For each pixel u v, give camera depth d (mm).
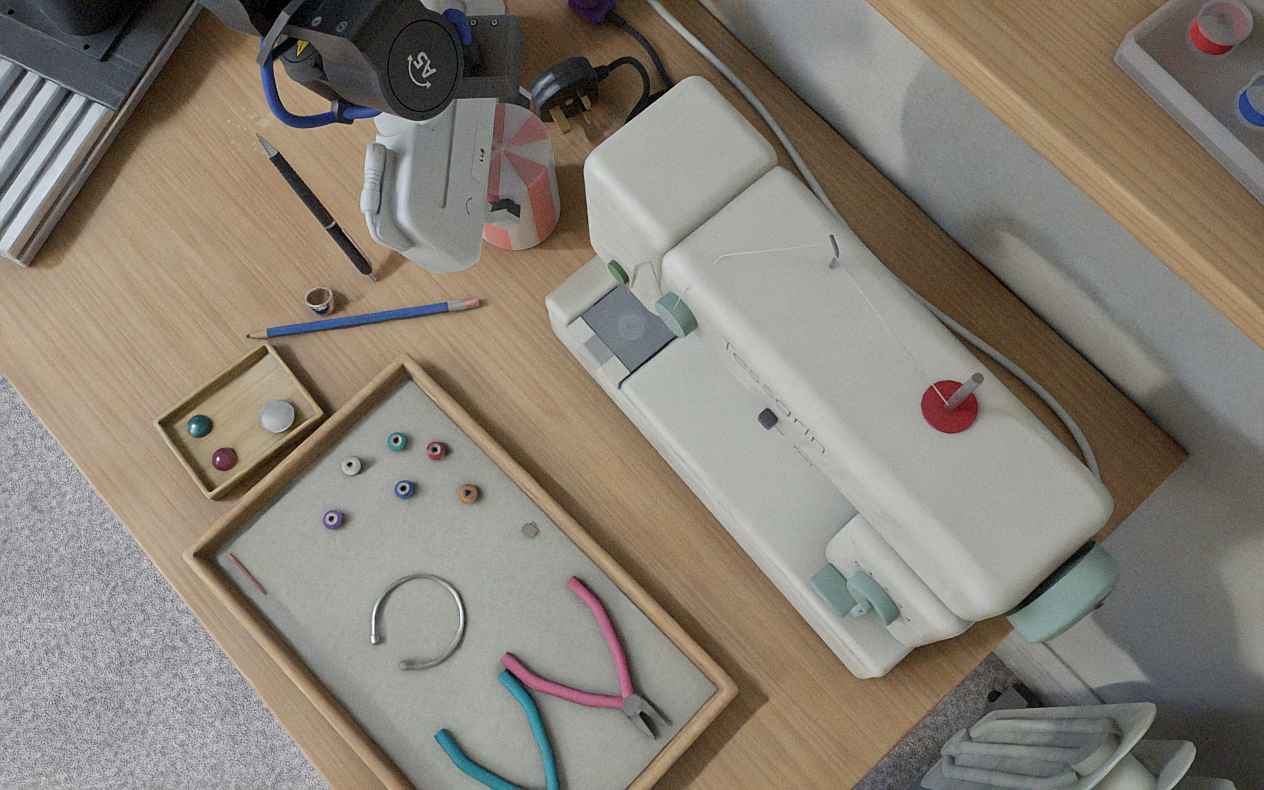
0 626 1573
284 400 872
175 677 1549
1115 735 961
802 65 901
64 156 902
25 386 884
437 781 792
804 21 855
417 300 895
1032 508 588
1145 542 1006
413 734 801
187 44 961
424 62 644
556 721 801
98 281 906
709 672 796
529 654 813
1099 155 456
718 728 804
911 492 592
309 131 937
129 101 935
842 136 927
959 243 899
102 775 1518
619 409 868
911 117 831
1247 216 448
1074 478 592
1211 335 735
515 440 863
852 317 618
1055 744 1083
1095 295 805
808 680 811
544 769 788
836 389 607
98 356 889
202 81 951
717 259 629
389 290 898
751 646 818
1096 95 463
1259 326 444
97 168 932
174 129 940
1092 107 462
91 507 1614
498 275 899
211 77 952
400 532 839
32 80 921
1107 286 786
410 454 855
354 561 834
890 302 619
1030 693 1516
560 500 850
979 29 473
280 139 936
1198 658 1086
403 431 860
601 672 809
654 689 805
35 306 902
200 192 924
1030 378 860
